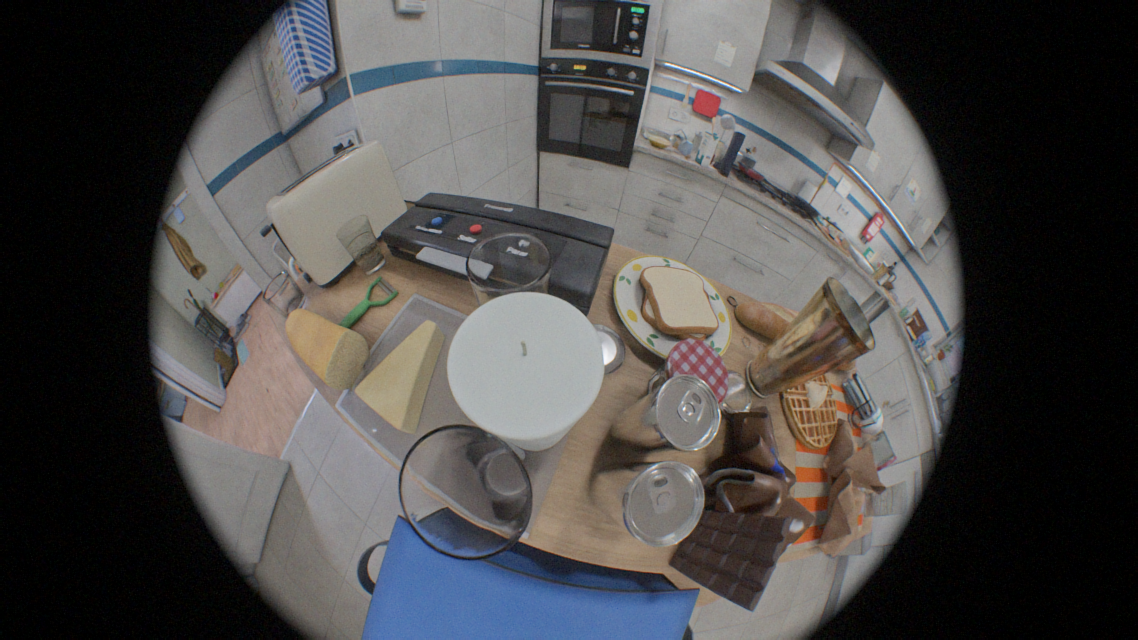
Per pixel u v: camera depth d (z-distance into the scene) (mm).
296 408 842
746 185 939
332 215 253
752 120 914
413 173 570
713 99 934
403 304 295
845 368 235
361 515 621
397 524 141
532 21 572
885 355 604
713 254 1370
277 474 508
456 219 317
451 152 678
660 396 138
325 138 366
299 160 466
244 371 826
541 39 712
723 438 207
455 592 106
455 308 296
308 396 913
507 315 109
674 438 120
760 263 1230
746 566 64
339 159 232
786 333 188
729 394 231
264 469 428
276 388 865
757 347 284
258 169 316
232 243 307
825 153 712
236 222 302
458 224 309
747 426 158
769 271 1226
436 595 99
